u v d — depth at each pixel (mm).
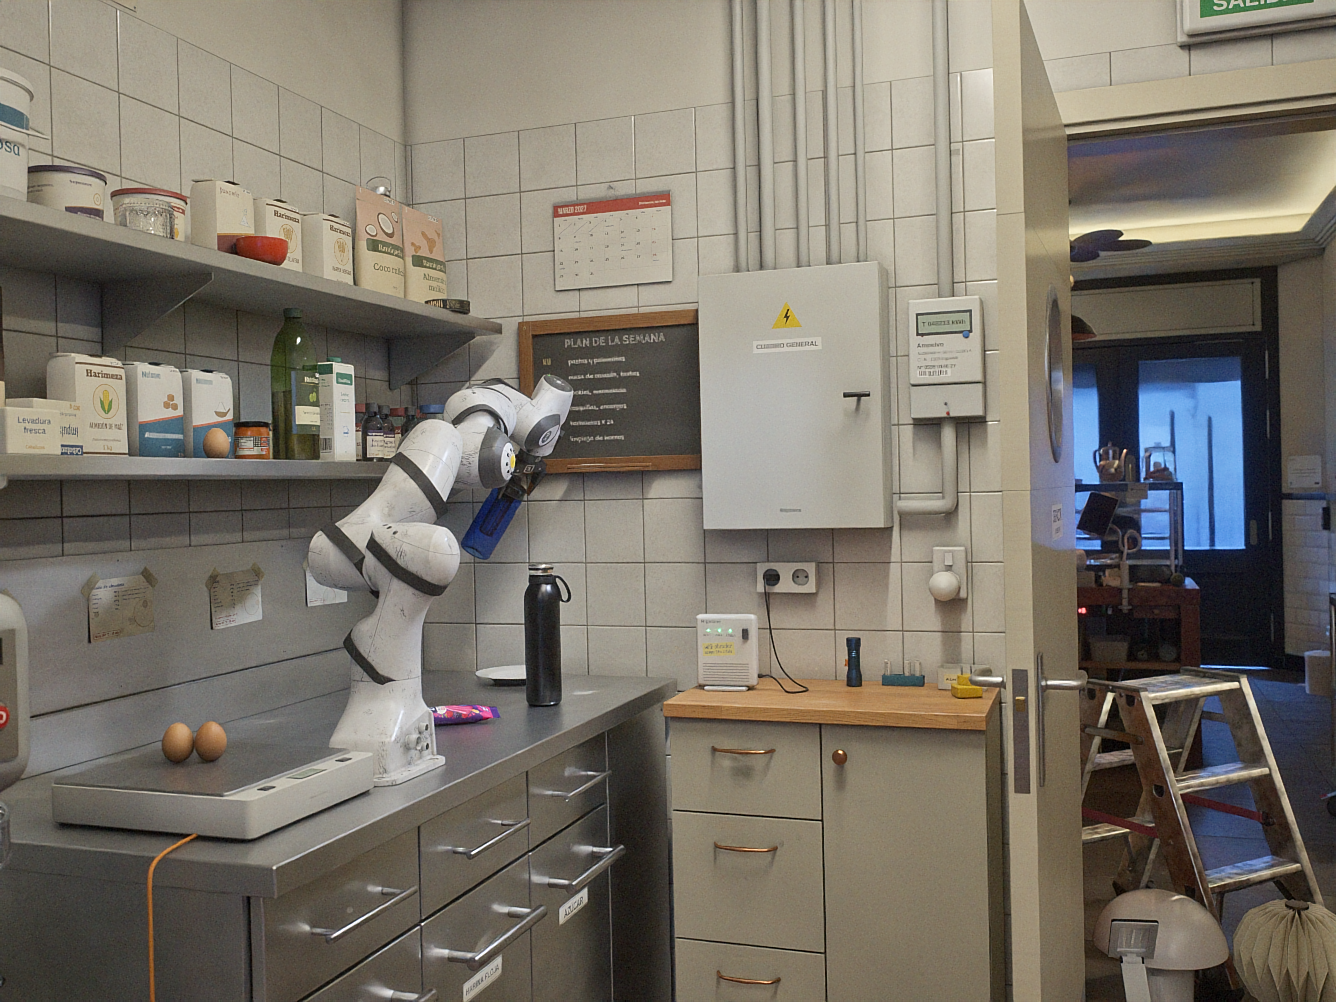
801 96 2676
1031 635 1761
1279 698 7231
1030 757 1764
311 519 2665
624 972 2535
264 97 2544
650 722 2708
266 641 2507
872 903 2361
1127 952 2731
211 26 2398
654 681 2742
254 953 1465
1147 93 2465
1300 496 8116
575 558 2918
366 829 1614
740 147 2723
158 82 2255
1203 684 3386
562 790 2265
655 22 2834
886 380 2608
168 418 2058
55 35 2034
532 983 2137
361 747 1840
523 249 2952
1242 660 8383
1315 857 4228
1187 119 2454
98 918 1530
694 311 2787
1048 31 2544
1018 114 1758
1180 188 7064
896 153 2650
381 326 2734
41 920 1562
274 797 1575
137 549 2183
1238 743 3418
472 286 3000
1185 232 8072
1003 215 1768
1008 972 2593
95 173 1868
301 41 2670
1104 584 5811
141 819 1589
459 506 3020
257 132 2519
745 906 2447
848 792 2374
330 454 2349
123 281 2096
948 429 2575
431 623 3054
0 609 1222
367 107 2907
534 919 2010
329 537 1943
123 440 1951
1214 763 5640
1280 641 8302
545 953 2184
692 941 2486
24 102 1705
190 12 2343
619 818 2526
